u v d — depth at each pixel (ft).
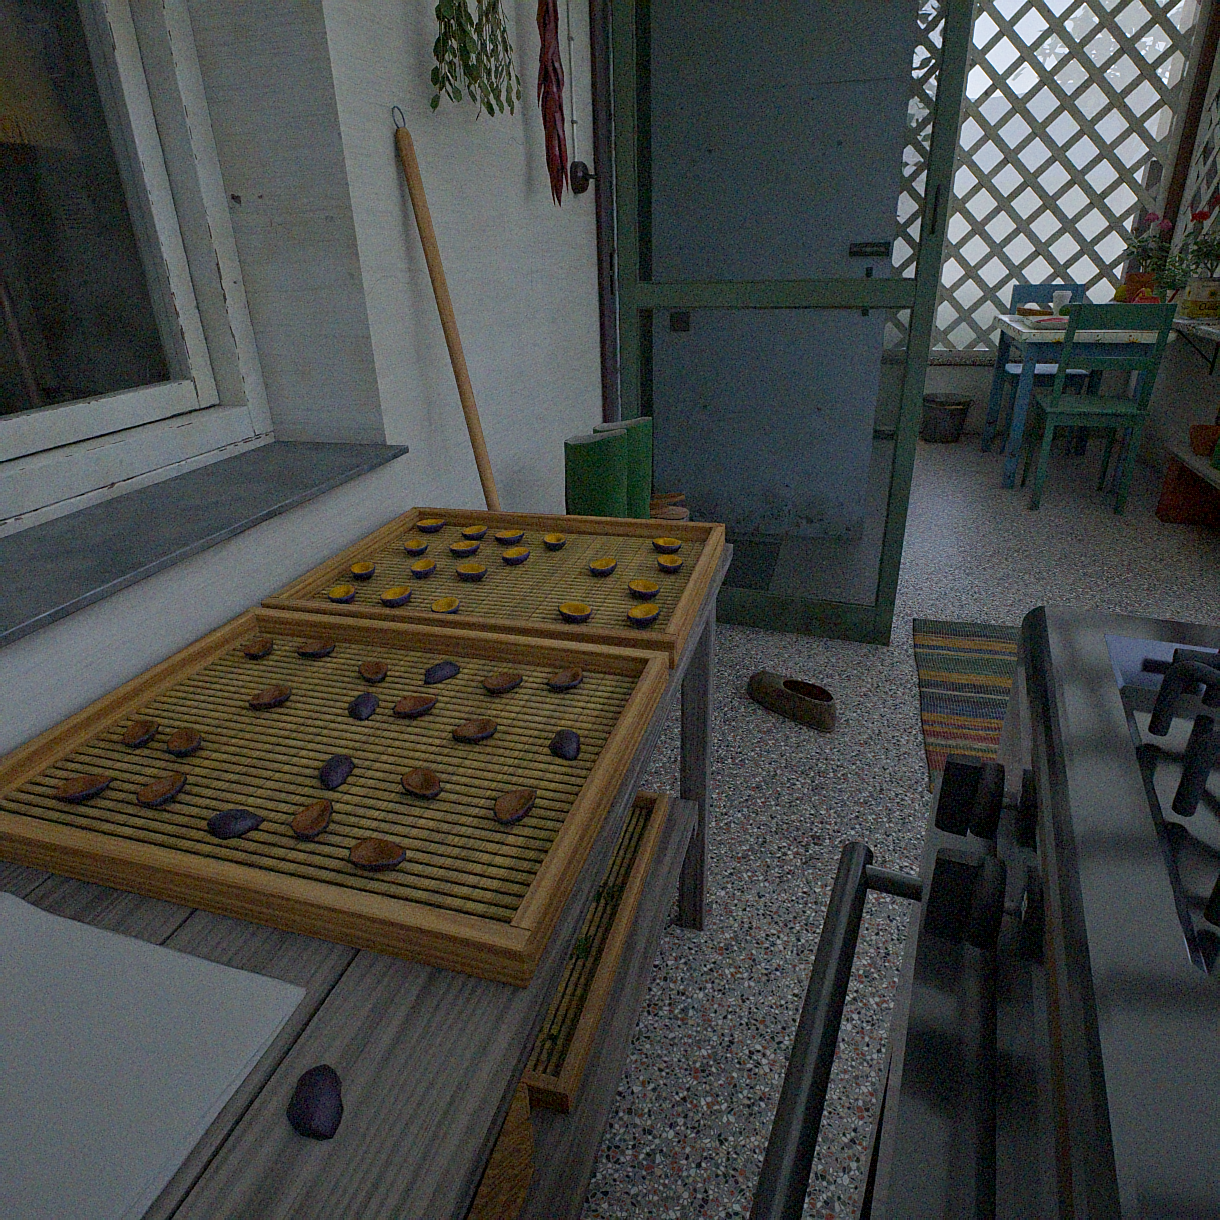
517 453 5.892
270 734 2.469
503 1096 1.439
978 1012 1.354
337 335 4.006
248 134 3.699
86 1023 1.565
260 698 2.598
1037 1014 0.917
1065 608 1.690
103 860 1.879
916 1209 1.080
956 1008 1.363
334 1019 1.576
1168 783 1.274
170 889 1.848
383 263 4.001
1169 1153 0.684
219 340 4.019
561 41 5.961
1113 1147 0.692
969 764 1.501
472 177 4.818
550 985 1.658
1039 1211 0.782
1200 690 1.509
